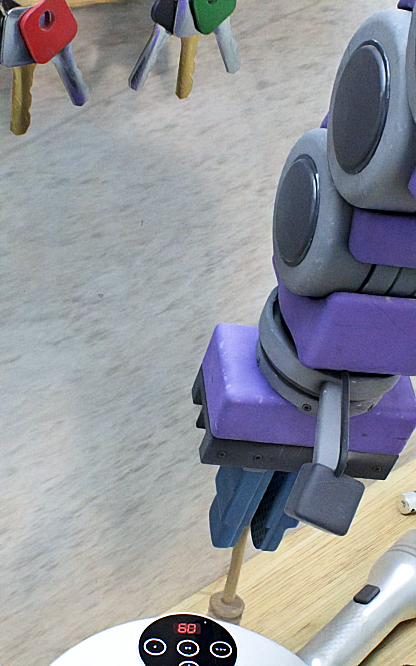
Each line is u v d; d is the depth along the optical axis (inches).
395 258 18.21
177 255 24.83
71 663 23.71
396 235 17.68
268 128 25.28
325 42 25.48
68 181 21.68
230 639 24.51
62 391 23.96
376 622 29.02
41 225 21.65
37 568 25.78
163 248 24.40
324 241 18.63
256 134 25.07
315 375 20.88
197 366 26.98
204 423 23.23
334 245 18.60
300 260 19.33
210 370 22.68
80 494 25.80
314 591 31.49
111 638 24.28
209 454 22.51
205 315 26.40
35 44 17.97
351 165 17.38
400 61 16.32
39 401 23.59
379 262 18.33
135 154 22.66
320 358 20.21
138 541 28.18
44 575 26.06
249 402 21.56
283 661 24.32
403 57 16.29
